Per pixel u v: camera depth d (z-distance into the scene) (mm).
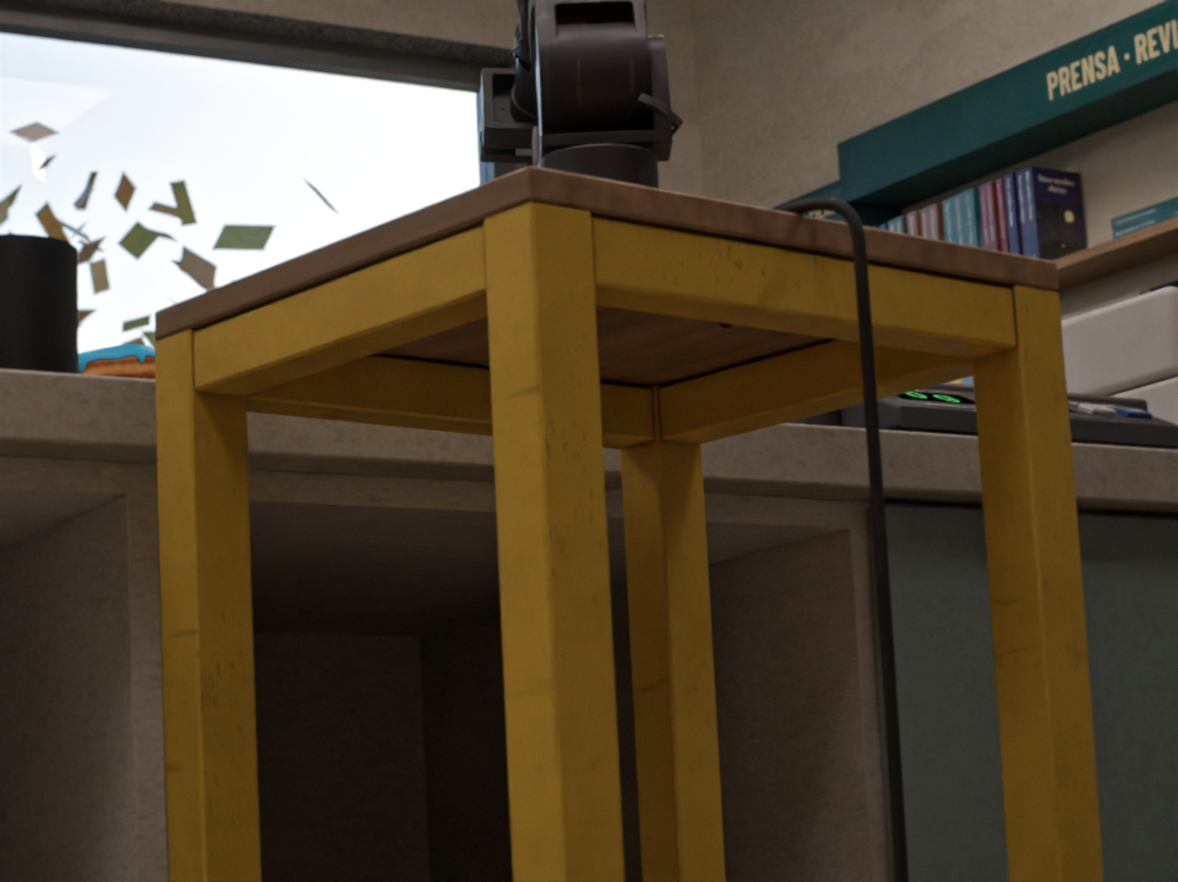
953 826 1781
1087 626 1873
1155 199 4689
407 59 5699
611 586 2038
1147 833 1867
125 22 5377
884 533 1242
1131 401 2032
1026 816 1358
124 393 1515
